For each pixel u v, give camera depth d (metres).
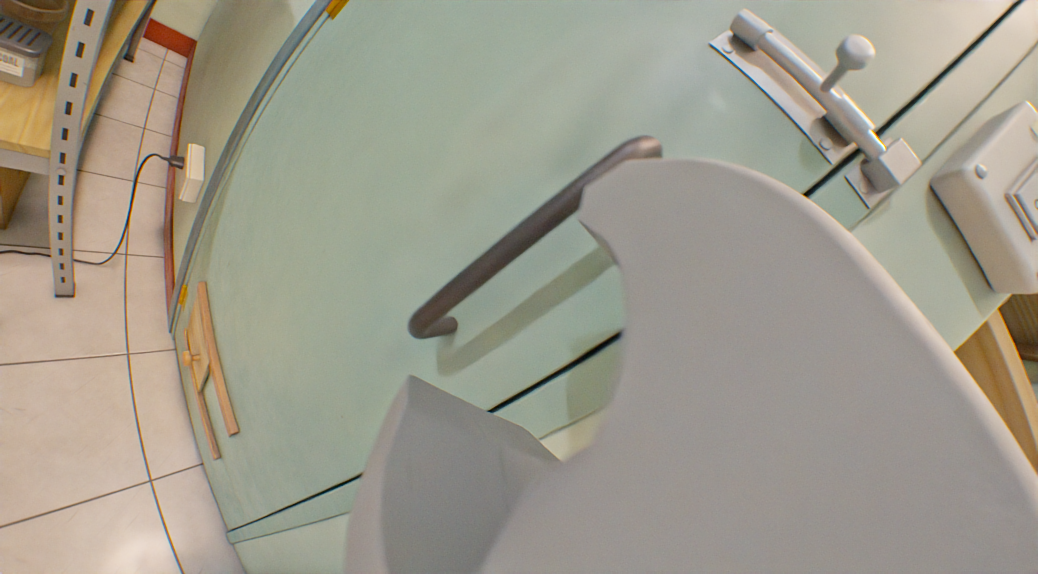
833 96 0.093
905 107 0.101
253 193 0.301
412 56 0.204
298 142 0.261
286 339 0.249
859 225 0.101
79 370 0.298
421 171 0.190
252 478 0.300
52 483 0.183
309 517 0.238
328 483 0.224
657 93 0.137
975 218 0.067
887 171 0.082
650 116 0.138
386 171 0.203
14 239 0.238
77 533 0.180
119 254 0.456
